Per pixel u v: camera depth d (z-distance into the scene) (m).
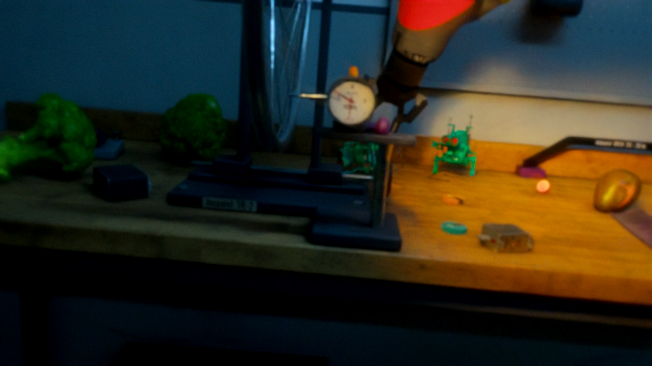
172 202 0.830
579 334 1.397
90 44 1.277
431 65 1.236
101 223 0.732
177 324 1.446
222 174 0.910
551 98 1.256
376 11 1.228
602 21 1.195
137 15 1.256
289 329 1.434
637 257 0.768
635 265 0.735
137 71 1.287
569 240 0.818
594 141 1.221
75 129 0.885
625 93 1.230
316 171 0.892
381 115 1.285
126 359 1.237
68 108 0.899
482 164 1.279
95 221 0.738
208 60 1.273
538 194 1.089
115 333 1.462
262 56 0.615
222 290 1.415
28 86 1.309
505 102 1.263
